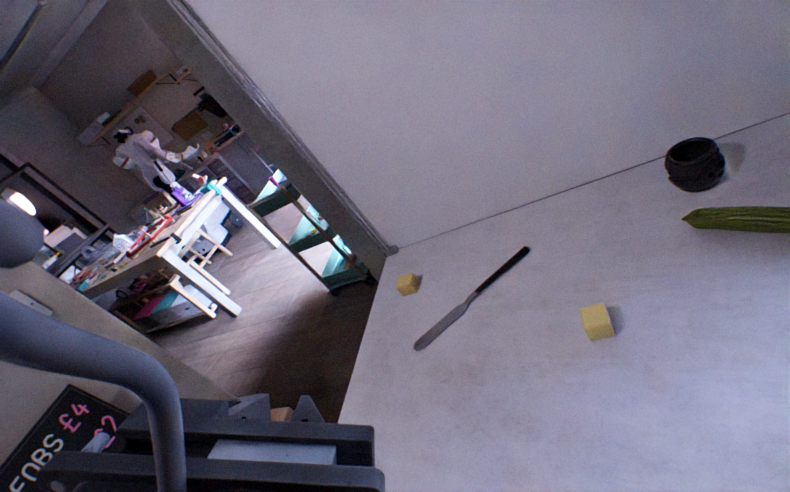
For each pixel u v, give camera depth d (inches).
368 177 38.37
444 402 27.30
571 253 30.08
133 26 175.73
